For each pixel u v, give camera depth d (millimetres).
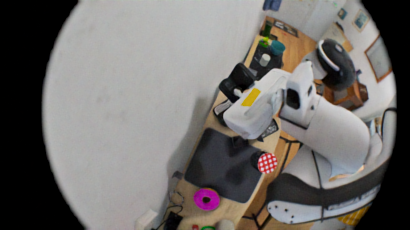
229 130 427
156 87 136
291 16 1737
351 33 528
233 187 360
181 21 114
